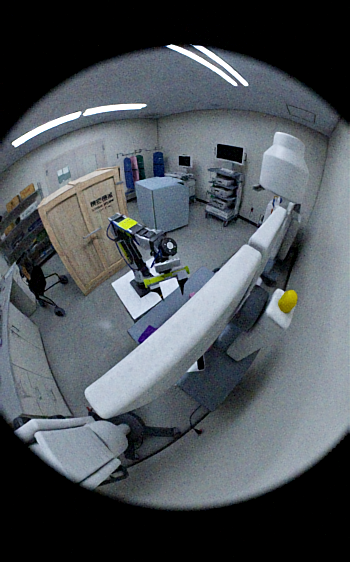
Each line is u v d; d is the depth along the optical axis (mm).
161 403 1066
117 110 1200
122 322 1629
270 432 214
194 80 482
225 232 2769
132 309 809
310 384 247
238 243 2558
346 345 177
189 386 514
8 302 730
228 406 766
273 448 128
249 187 2526
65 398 869
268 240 299
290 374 432
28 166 944
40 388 577
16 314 848
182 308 197
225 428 487
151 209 2246
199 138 2397
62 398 840
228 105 1189
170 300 790
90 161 3522
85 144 1786
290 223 1595
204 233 2725
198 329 177
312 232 1372
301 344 522
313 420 106
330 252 604
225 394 479
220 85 528
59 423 69
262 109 900
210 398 473
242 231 2827
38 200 1712
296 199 529
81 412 818
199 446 444
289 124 875
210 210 2904
